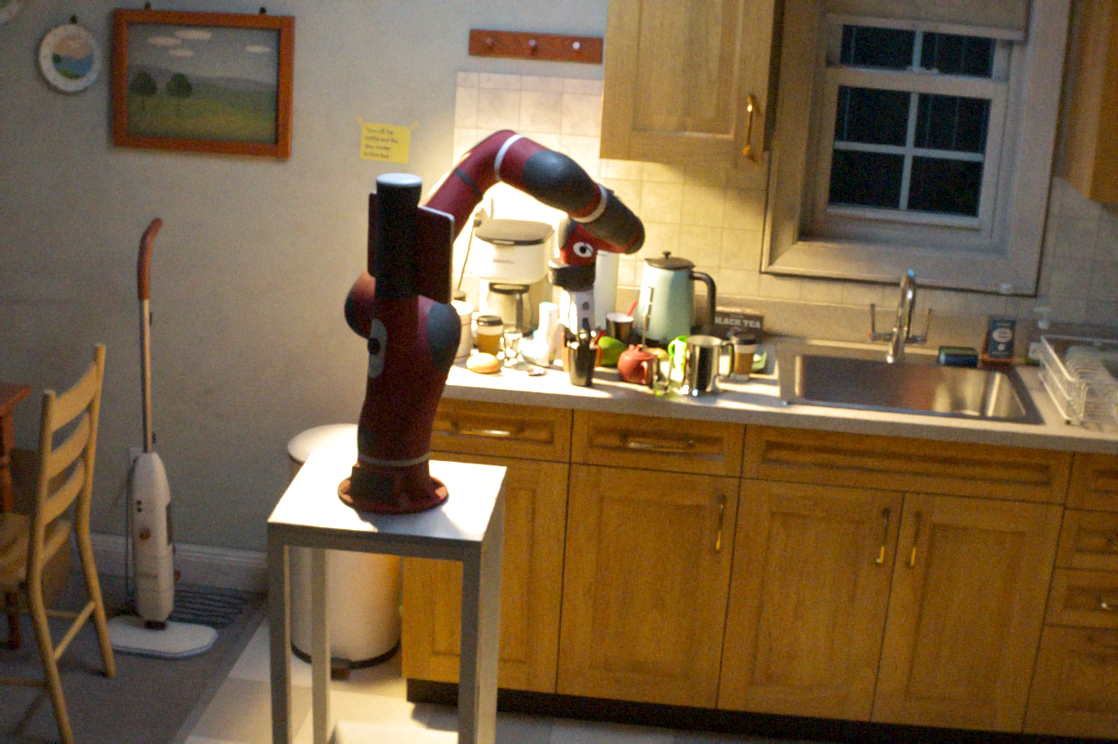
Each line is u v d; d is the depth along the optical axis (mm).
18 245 4283
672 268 3841
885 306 4042
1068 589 3600
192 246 4223
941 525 3591
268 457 4393
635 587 3723
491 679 3220
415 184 2729
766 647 3737
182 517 4487
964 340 4032
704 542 3665
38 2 4056
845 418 3495
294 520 2795
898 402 3939
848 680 3735
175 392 4365
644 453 3614
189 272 4248
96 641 4160
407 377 2817
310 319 4249
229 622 4313
